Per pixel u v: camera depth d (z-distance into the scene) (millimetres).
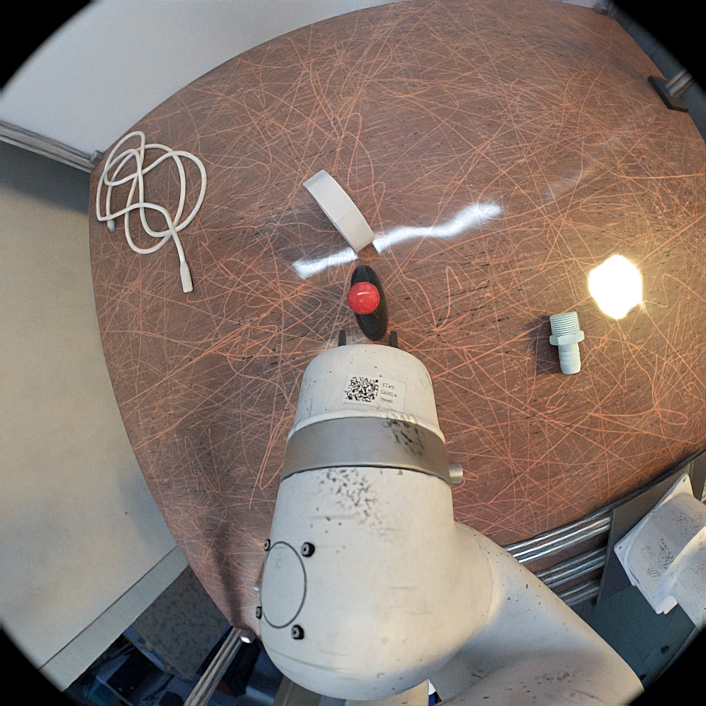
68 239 415
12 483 227
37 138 183
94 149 286
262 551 313
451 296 247
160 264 296
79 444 382
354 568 72
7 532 184
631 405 222
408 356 156
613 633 677
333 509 87
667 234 191
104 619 265
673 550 137
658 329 207
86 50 121
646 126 172
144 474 337
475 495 261
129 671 1673
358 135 244
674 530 151
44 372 342
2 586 128
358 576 70
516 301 237
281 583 76
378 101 235
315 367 155
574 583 247
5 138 132
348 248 258
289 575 77
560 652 55
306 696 658
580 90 187
